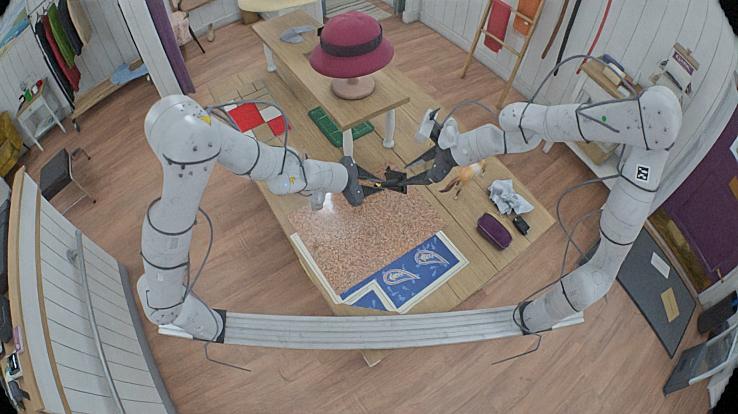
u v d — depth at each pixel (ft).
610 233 1.686
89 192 6.960
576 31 5.991
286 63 3.802
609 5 4.691
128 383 3.671
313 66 3.026
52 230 3.566
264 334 2.890
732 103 1.828
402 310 3.117
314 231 3.549
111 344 3.861
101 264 4.864
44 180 5.463
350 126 3.280
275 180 2.258
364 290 3.225
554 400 4.577
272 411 4.672
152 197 6.851
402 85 4.775
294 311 5.611
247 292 5.773
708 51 3.045
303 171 2.368
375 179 3.266
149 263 1.637
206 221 6.530
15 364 1.824
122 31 8.391
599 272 2.007
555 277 5.823
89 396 2.566
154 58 6.589
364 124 4.340
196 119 1.268
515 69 7.211
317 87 3.539
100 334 3.703
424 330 2.931
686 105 4.254
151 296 1.813
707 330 4.344
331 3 11.314
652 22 4.085
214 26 10.620
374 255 3.407
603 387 4.550
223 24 10.785
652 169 1.410
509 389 4.786
